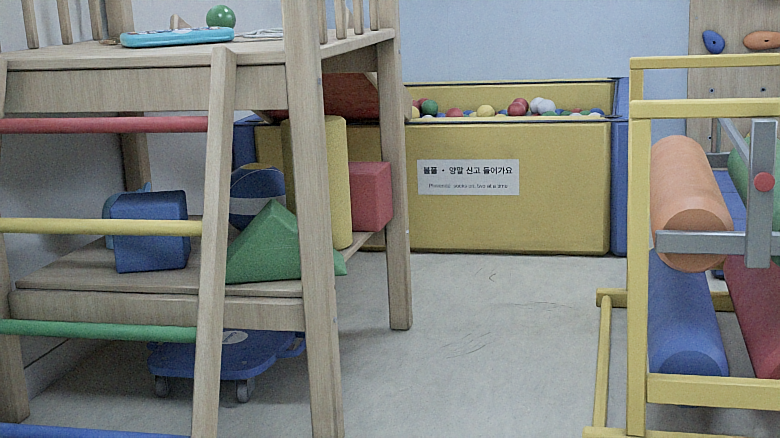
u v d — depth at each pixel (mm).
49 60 1863
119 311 1999
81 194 2449
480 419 2027
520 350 2386
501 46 4215
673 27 4026
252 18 3550
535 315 2624
